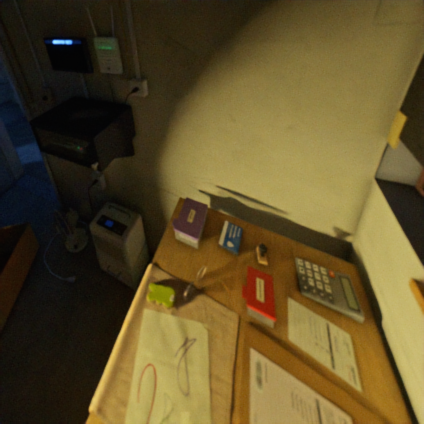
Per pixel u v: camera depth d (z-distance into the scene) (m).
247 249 0.930
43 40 1.339
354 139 0.785
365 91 0.717
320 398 0.629
